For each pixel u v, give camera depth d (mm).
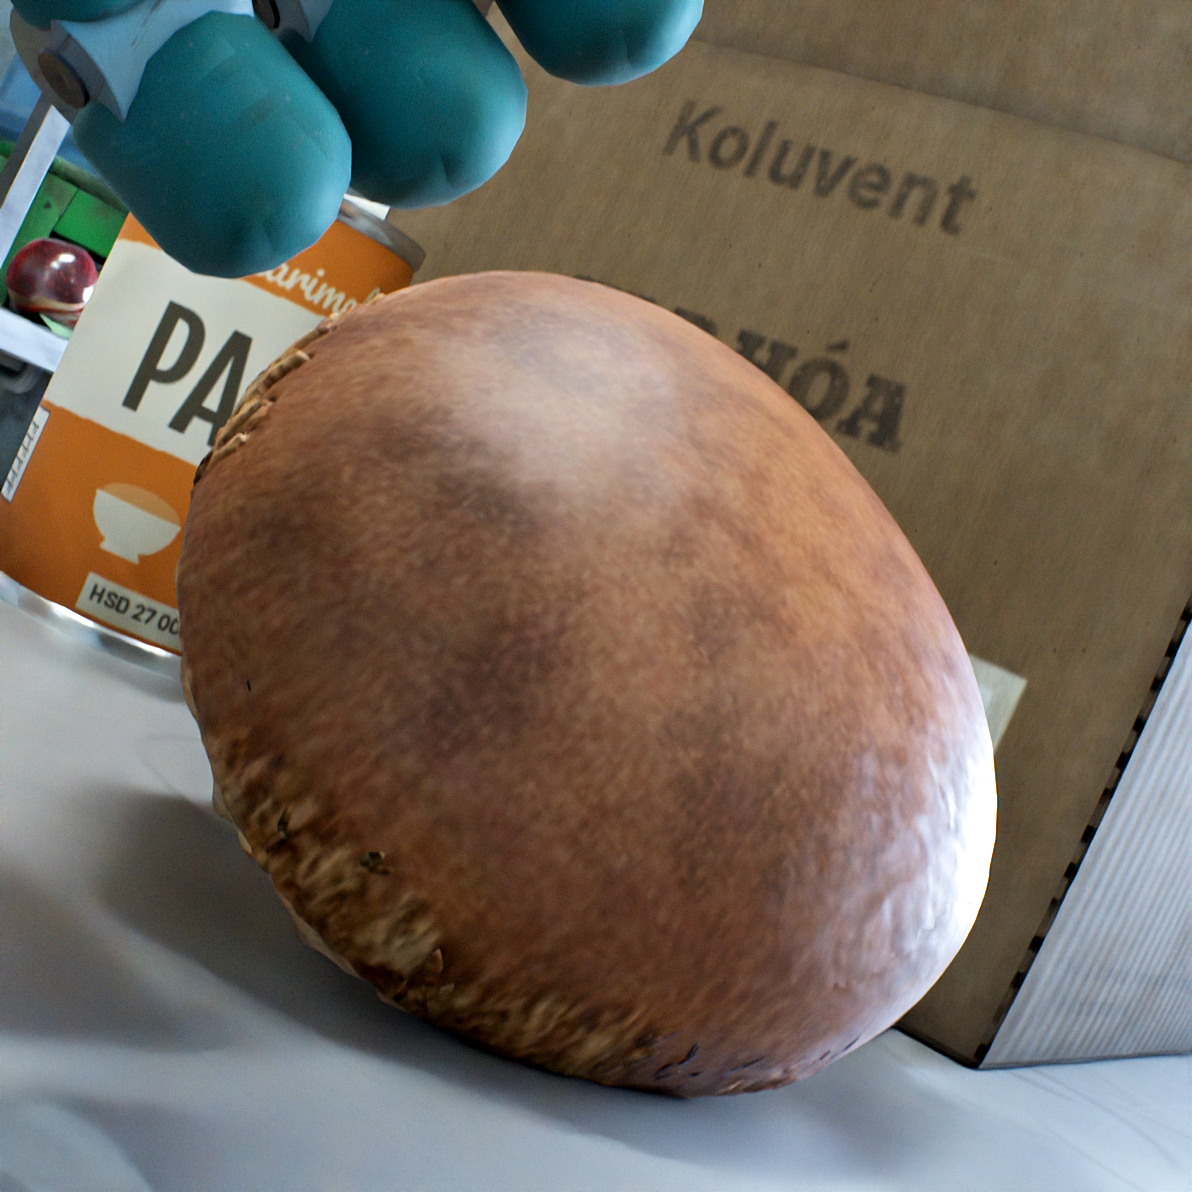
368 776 159
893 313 310
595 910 160
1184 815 310
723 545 178
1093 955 296
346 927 162
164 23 147
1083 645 276
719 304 332
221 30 149
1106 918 293
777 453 196
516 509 170
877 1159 190
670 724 165
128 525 287
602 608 167
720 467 186
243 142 150
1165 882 318
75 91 150
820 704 176
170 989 142
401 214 387
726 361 210
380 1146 129
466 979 161
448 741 159
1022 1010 275
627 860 161
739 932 166
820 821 172
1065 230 295
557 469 175
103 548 286
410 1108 141
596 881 160
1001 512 290
